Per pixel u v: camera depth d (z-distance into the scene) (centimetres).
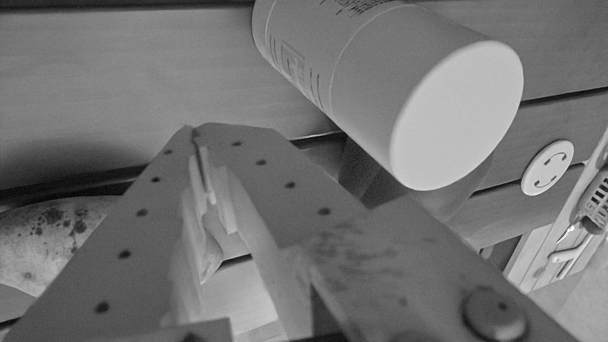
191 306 7.9
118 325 5.8
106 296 6.2
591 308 149.5
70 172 20.1
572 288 154.3
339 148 26.9
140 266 6.6
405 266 5.1
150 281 6.4
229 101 21.7
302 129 24.8
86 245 7.1
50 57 17.2
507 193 39.3
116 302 6.1
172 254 6.8
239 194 8.6
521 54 29.7
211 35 19.5
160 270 6.5
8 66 16.7
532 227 45.5
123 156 20.8
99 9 17.1
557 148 37.8
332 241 5.4
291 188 7.9
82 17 16.9
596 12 30.8
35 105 17.9
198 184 9.7
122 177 21.6
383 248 5.3
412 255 5.2
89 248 7.0
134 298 6.1
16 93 17.3
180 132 10.1
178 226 7.3
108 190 21.4
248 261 28.8
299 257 5.6
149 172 8.8
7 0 16.4
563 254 125.6
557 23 29.6
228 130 10.0
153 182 8.6
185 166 8.9
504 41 28.3
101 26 17.4
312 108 24.3
